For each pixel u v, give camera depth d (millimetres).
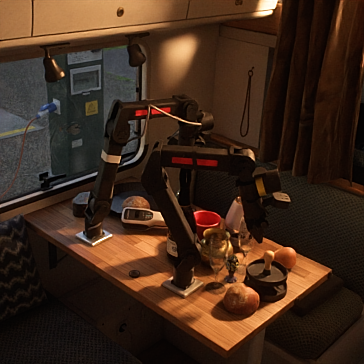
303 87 2126
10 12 1412
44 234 1920
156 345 2503
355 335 2155
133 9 1711
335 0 1885
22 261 1914
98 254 1806
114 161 1794
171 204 1541
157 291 1641
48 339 1839
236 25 2437
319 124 2045
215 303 1604
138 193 2223
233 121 2590
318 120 2038
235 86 2527
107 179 1809
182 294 1619
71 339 1842
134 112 1760
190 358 2439
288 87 2115
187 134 1884
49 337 1848
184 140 1901
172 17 1855
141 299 1627
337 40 1935
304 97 2070
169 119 2454
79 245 1849
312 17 1947
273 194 1551
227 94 2571
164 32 2266
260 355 1735
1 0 1382
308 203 2278
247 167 1468
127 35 1845
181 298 1617
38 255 2137
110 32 1687
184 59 2405
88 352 1790
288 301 1631
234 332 1494
